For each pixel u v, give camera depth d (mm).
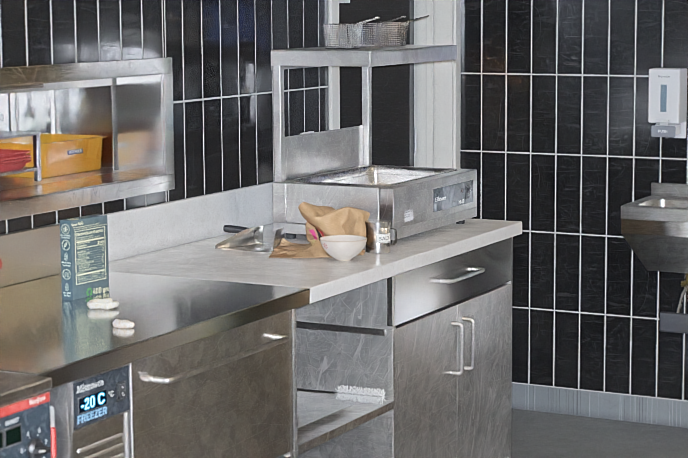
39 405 3245
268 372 4149
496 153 6682
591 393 6617
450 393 5120
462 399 5202
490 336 5370
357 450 4852
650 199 6271
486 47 6649
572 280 6598
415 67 6752
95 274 4164
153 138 4930
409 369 4857
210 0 5108
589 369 6609
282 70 5049
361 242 4653
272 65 5047
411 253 4808
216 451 3956
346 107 6842
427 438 4992
